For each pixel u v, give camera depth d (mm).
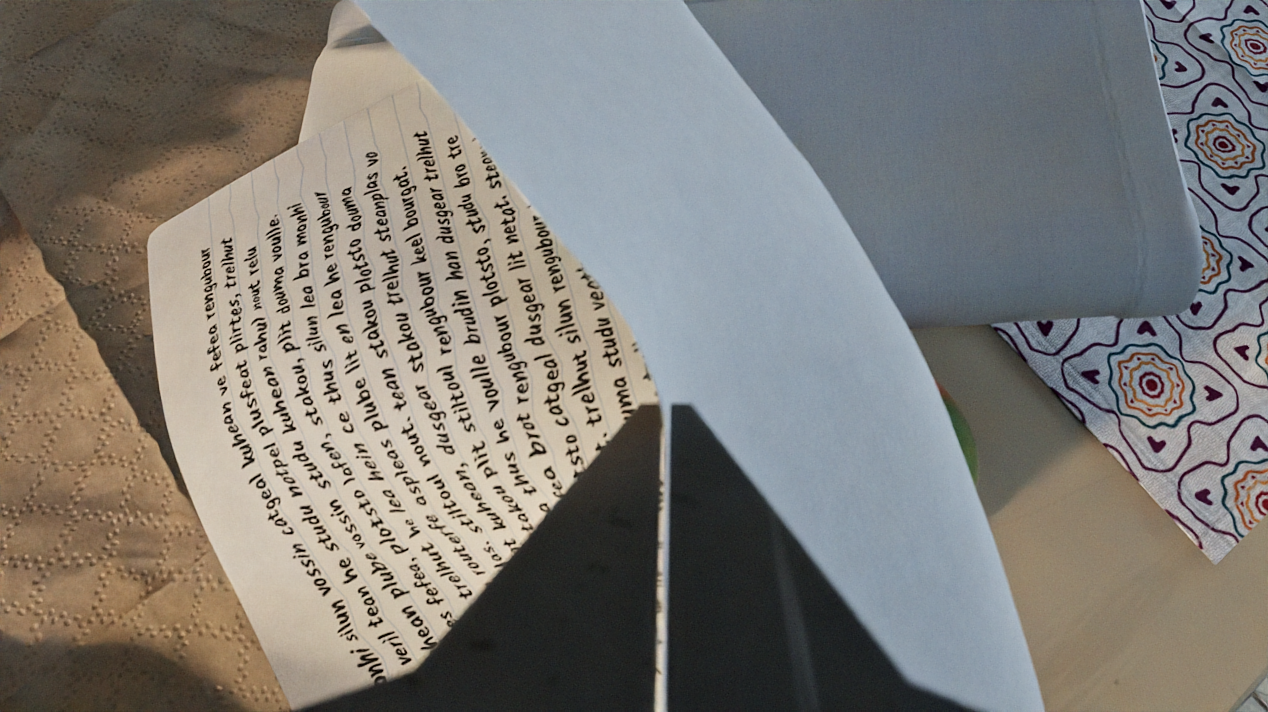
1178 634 246
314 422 223
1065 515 258
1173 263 183
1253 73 328
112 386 255
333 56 266
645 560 73
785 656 63
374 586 229
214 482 232
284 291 234
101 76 302
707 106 147
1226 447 267
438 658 62
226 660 229
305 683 226
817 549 123
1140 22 202
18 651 228
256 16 315
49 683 224
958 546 138
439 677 61
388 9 122
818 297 138
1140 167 190
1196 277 184
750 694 59
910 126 212
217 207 258
